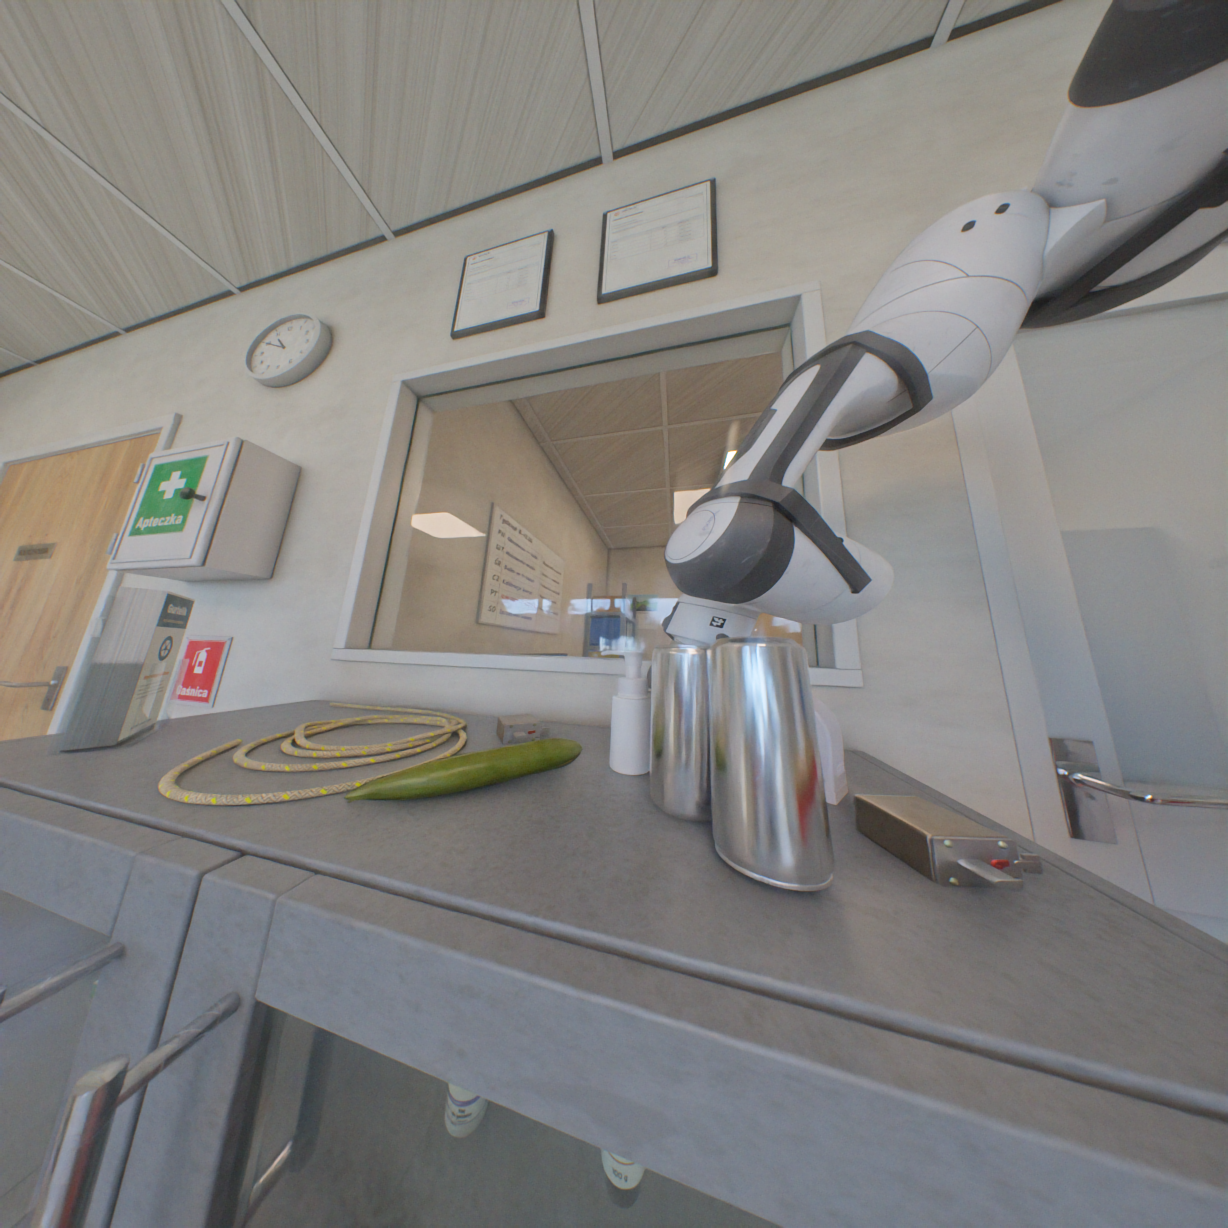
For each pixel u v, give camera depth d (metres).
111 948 0.154
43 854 0.184
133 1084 0.109
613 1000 0.105
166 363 1.069
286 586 0.706
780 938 0.127
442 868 0.161
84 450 1.087
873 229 0.541
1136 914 0.146
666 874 0.162
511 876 0.157
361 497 0.707
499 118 0.684
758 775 0.162
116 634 0.323
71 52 0.623
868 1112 0.085
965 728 0.377
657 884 0.155
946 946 0.126
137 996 0.149
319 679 0.629
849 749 0.400
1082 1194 0.074
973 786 0.365
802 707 0.172
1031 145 0.505
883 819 0.191
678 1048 0.098
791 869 0.146
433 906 0.140
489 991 0.113
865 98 0.601
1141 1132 0.079
